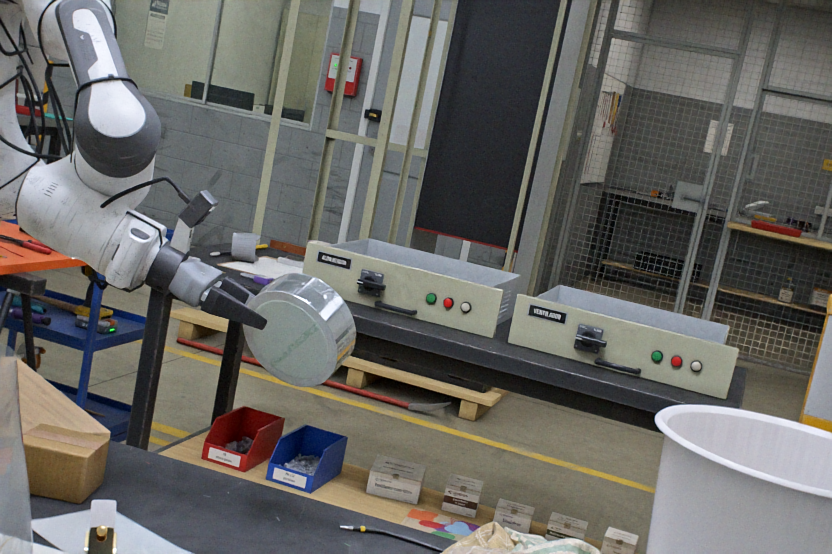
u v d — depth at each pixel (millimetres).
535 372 2899
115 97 1359
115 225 1381
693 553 1132
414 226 5655
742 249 11057
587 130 8523
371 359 5481
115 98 1358
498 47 5433
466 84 5499
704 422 1298
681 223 11216
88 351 3466
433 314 3132
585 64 8482
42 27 1473
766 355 8722
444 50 5998
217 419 3532
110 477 1456
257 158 8230
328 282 3222
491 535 1358
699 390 2923
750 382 7529
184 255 1406
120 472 1480
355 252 3507
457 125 5533
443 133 5559
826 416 2914
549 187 5845
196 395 4811
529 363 2902
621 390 2834
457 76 5510
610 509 4421
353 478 3591
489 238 5535
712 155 8255
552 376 2886
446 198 5585
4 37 1666
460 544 1359
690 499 1135
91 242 1381
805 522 1071
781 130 10843
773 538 1082
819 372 2910
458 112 5525
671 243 11265
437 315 3128
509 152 5464
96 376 4798
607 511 4391
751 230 7965
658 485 1204
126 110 1351
